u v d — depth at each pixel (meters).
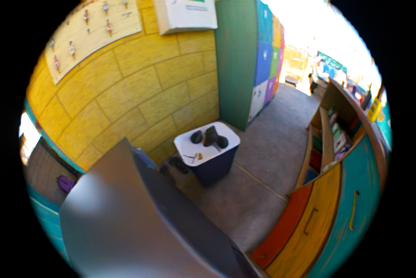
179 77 0.750
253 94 0.871
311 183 0.424
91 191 0.161
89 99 0.345
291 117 1.358
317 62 1.241
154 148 0.946
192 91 0.922
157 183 0.302
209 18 0.412
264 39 0.522
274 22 0.433
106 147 0.571
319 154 0.733
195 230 0.220
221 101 1.233
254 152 1.060
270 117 1.393
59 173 0.521
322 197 0.246
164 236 0.117
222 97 1.177
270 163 0.950
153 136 0.872
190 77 0.820
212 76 0.981
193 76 0.834
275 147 1.060
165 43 0.500
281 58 1.024
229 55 0.747
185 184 0.925
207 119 1.309
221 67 0.902
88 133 0.420
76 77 0.206
